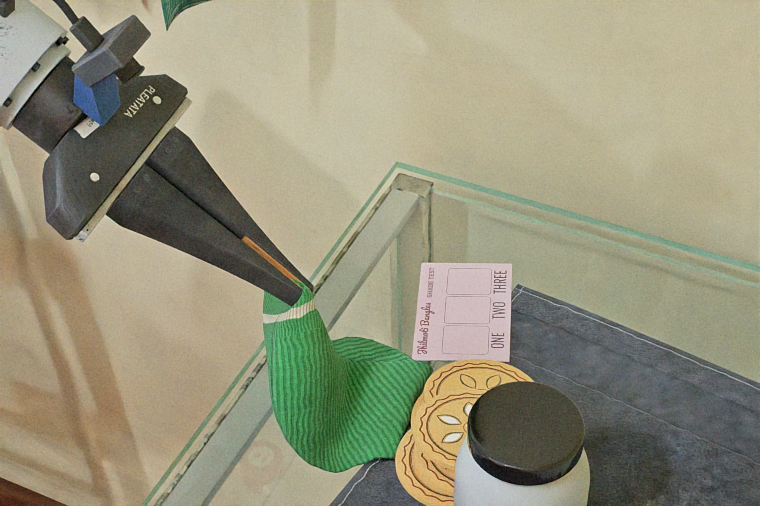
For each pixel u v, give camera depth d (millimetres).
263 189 1339
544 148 1147
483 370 953
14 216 1560
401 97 1183
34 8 832
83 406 1762
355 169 1264
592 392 966
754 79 1015
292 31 1191
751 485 904
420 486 888
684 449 927
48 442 1866
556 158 1148
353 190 1283
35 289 1637
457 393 925
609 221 1166
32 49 812
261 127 1285
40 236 1562
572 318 1020
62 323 1658
